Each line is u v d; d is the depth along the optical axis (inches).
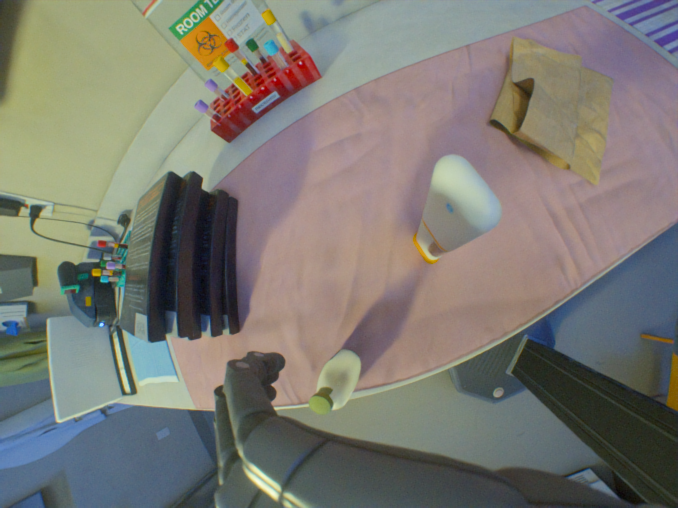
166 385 11.90
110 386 15.46
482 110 6.42
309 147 8.89
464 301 6.28
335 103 8.77
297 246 8.51
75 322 14.66
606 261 4.27
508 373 22.44
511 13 5.81
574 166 4.85
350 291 7.62
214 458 47.18
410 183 7.27
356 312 7.46
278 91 9.23
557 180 5.22
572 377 11.52
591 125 4.51
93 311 14.69
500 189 6.10
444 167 2.01
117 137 10.41
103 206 14.11
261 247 9.12
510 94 5.49
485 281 6.09
